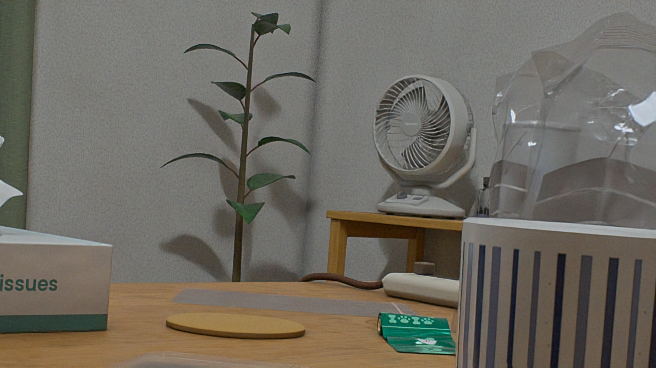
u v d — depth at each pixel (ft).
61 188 8.558
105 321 2.278
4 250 2.131
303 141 10.286
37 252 2.175
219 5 9.534
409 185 8.728
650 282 1.063
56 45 8.468
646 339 1.064
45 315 2.192
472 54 9.145
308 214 10.337
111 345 2.099
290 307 2.991
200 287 3.355
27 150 7.450
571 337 1.068
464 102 8.468
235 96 8.524
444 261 9.226
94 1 8.680
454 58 9.271
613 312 1.061
